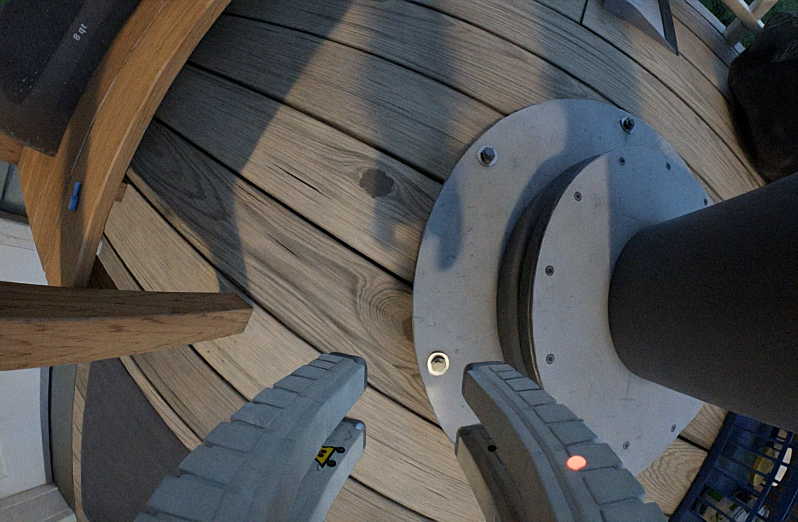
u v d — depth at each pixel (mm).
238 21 505
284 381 92
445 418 322
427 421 369
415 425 368
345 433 113
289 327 414
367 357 387
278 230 424
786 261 58
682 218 171
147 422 397
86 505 380
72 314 133
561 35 426
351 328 394
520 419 76
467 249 347
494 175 356
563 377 229
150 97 173
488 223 348
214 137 463
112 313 175
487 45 435
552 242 247
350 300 400
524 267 274
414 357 381
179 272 435
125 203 474
